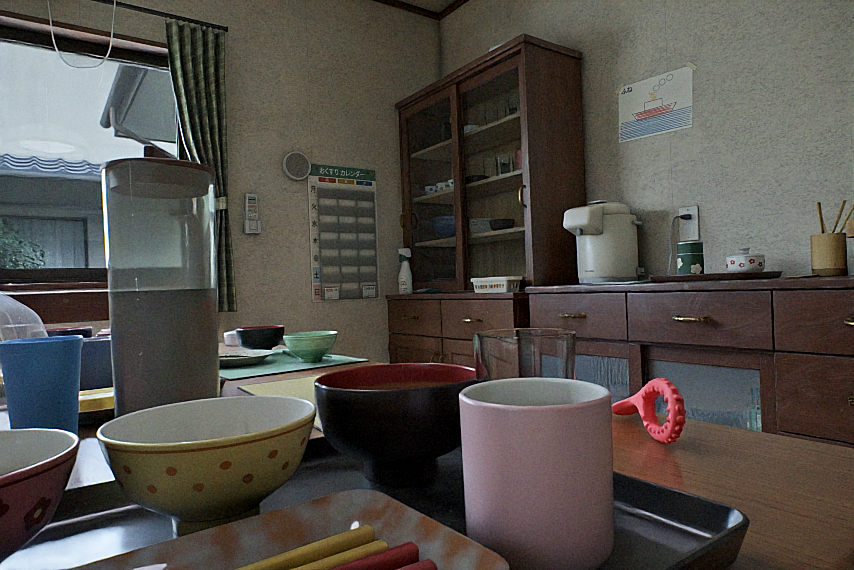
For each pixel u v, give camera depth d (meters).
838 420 1.229
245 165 2.442
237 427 0.365
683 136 1.953
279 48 2.546
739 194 1.804
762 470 0.379
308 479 0.379
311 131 2.627
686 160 1.947
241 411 0.369
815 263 1.513
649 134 2.059
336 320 2.678
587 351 1.817
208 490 0.269
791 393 1.304
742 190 1.796
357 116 2.773
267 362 1.045
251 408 0.369
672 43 1.976
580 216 1.928
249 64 2.463
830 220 1.600
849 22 1.548
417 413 0.330
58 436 0.291
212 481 0.268
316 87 2.648
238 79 2.433
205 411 0.364
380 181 2.841
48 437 0.294
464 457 0.243
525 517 0.219
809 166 1.639
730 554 0.247
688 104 1.933
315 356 1.010
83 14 2.100
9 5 1.969
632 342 1.673
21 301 1.673
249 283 2.439
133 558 0.219
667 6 1.987
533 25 2.517
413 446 0.334
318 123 2.649
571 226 1.961
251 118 2.462
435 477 0.373
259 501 0.299
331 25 2.702
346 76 2.743
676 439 0.427
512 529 0.221
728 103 1.824
